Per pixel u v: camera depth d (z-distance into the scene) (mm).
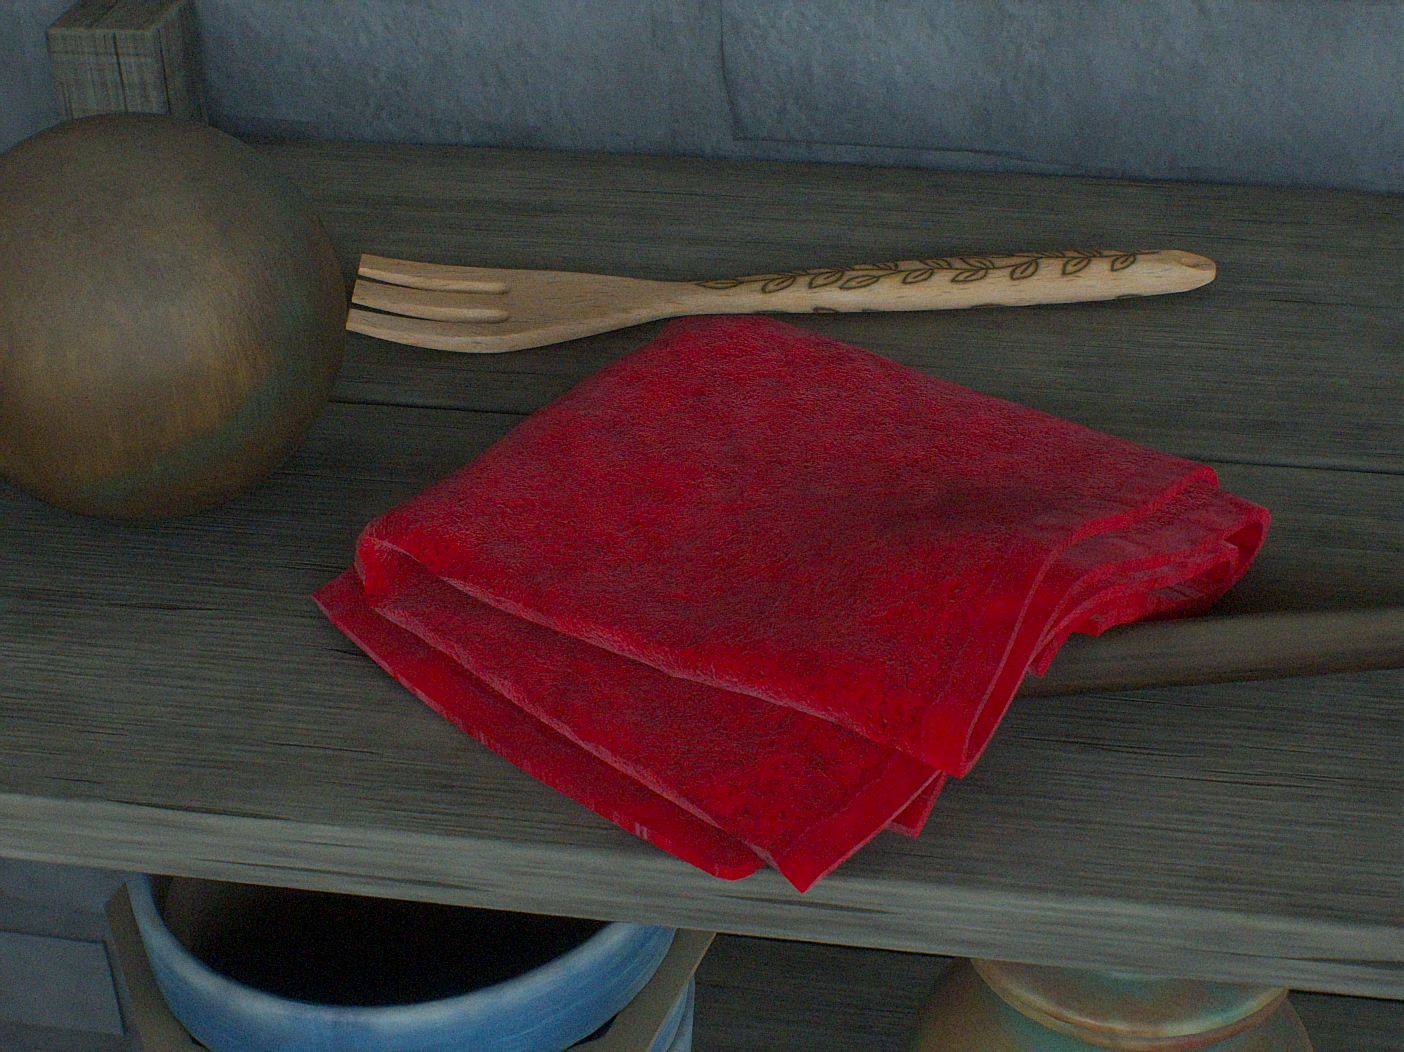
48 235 594
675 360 667
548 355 747
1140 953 522
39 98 931
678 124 890
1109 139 861
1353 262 795
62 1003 1238
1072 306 770
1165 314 763
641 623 562
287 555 647
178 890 814
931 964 1092
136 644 611
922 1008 885
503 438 643
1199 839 534
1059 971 793
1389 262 794
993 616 538
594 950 735
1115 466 618
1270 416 704
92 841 560
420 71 895
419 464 689
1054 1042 813
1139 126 856
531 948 909
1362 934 508
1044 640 544
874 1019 1061
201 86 902
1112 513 580
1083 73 848
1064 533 555
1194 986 785
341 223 839
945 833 538
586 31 874
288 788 558
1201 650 565
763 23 859
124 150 608
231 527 661
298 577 637
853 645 539
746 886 531
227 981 724
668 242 819
